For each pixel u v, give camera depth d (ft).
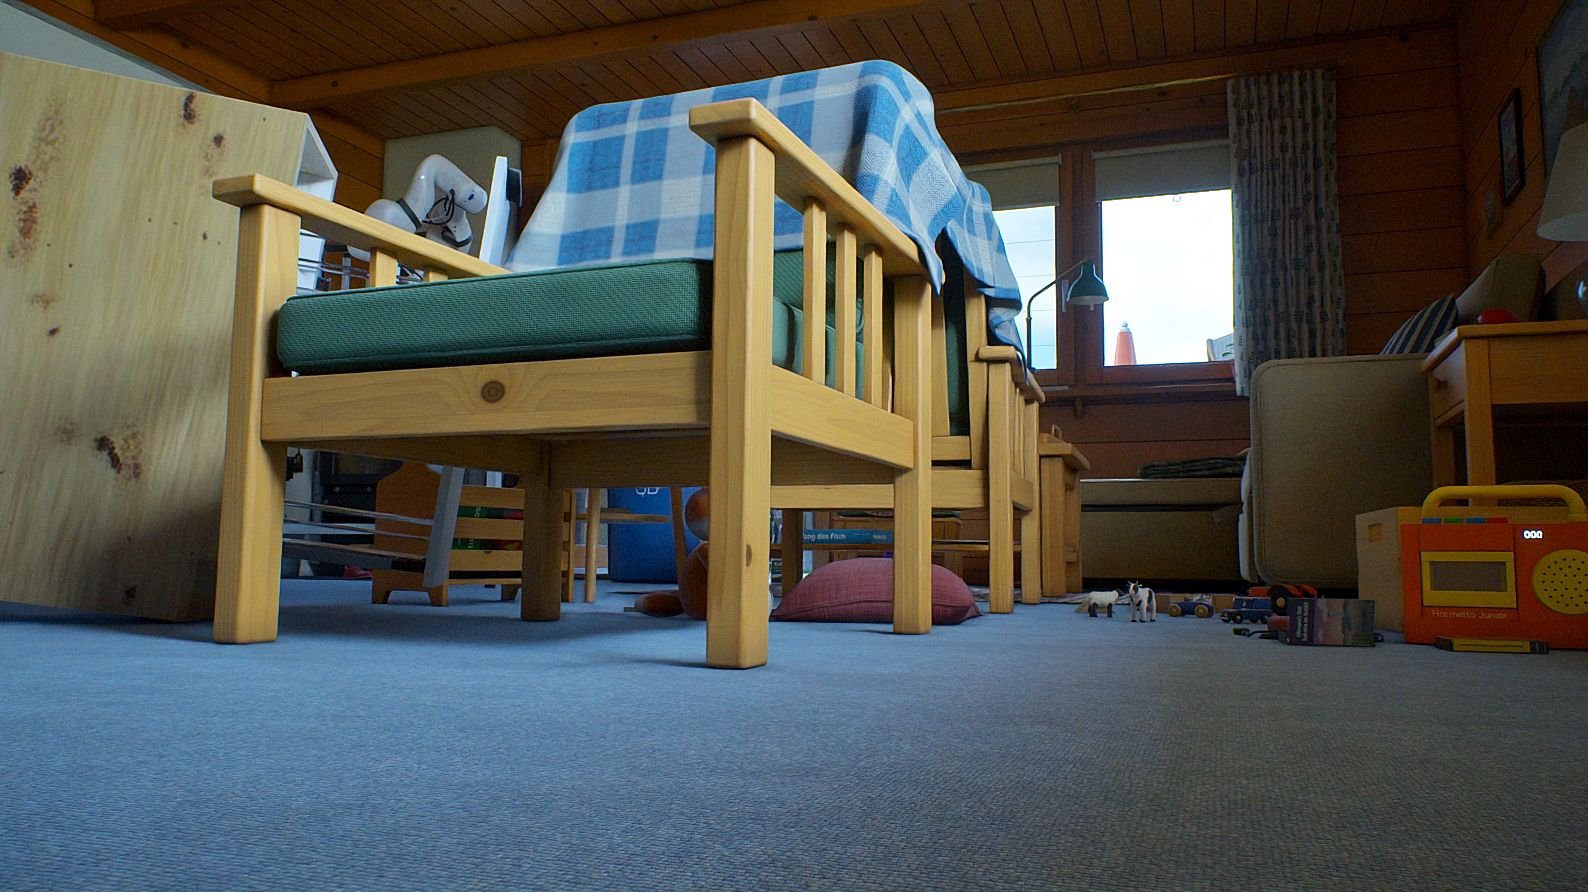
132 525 5.736
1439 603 5.190
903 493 5.586
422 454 5.490
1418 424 8.665
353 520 19.580
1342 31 16.610
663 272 3.910
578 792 1.717
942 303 8.103
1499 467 8.457
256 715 2.499
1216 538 13.680
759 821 1.539
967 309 8.025
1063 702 2.897
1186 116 17.236
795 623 6.401
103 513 5.713
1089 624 6.646
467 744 2.144
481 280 4.218
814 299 4.441
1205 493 13.788
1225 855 1.387
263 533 4.563
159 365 5.836
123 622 5.795
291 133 6.088
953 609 6.297
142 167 5.910
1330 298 15.766
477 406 4.177
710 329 3.910
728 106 3.754
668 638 5.074
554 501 6.431
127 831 1.445
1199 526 13.758
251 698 2.793
